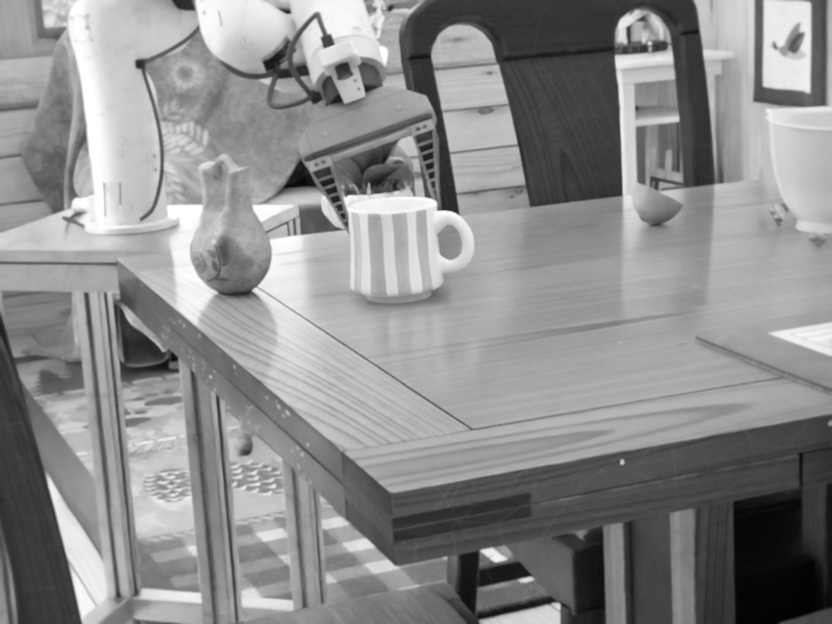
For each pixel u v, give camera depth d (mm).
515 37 2126
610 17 2173
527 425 1159
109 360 2443
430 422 1180
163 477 3479
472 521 1063
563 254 1743
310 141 1643
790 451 1139
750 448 1127
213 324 1521
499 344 1387
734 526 1841
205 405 2065
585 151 2162
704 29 5308
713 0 5237
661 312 1464
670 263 1666
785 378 1236
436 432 1156
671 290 1547
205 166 1656
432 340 1414
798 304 1463
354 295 1607
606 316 1462
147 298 1724
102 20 2106
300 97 4656
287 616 1591
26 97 4774
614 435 1125
